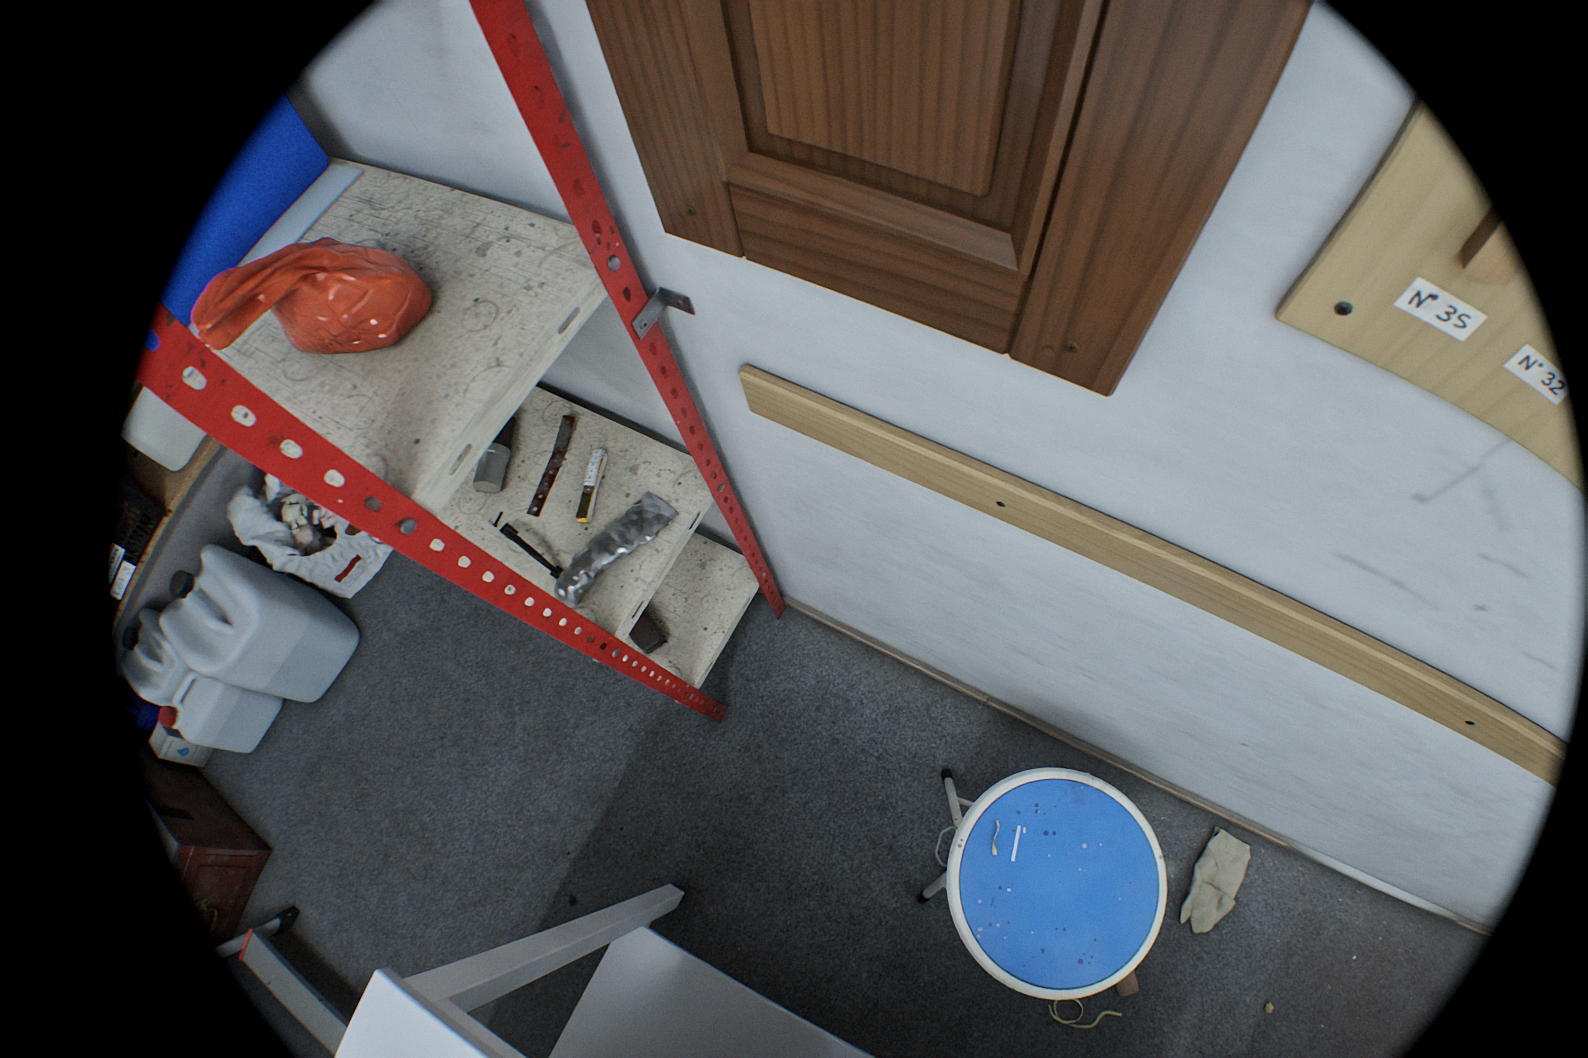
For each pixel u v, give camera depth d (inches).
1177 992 48.35
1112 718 44.62
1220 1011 47.59
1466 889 39.88
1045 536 24.94
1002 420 20.99
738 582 49.79
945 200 14.04
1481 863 33.93
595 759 56.70
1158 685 34.92
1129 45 8.99
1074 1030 47.83
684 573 50.22
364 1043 18.53
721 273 21.14
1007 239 13.87
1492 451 12.41
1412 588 17.73
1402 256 9.86
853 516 34.62
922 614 44.49
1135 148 10.47
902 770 55.50
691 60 12.94
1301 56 8.39
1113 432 18.87
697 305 23.58
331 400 18.85
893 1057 47.75
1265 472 17.07
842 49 11.50
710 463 33.75
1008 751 55.71
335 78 19.70
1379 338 11.47
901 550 35.65
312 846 54.35
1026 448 21.71
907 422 23.85
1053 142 10.97
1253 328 13.43
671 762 56.41
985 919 35.24
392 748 57.48
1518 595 15.33
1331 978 47.71
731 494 37.96
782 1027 41.18
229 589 47.73
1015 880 35.89
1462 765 25.10
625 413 37.50
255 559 64.08
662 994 42.09
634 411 36.50
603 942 36.58
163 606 55.31
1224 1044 46.64
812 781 55.45
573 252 20.43
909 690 57.85
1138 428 18.18
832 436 26.10
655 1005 41.84
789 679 58.59
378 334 18.68
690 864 53.42
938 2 9.91
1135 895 35.28
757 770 55.93
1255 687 29.12
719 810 54.88
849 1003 49.30
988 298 15.41
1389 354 11.62
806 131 13.66
